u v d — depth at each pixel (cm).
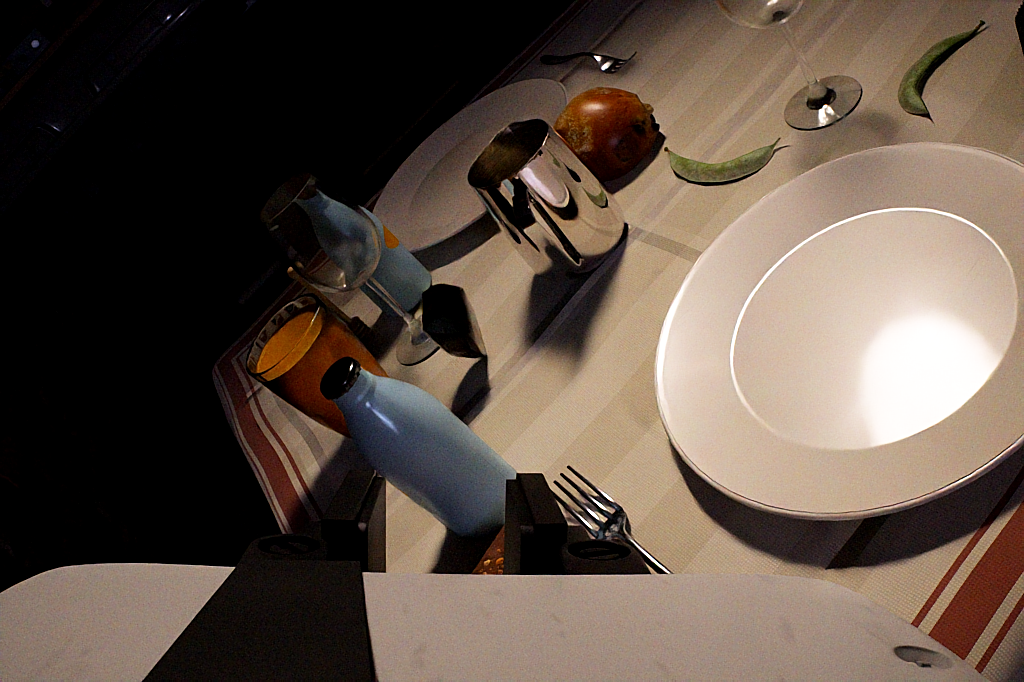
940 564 33.2
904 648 6.4
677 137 69.6
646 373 54.0
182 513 214.2
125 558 163.2
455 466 49.7
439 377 68.7
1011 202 41.0
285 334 65.9
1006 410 34.3
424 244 80.9
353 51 293.9
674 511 45.5
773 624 6.9
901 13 60.8
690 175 64.2
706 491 45.0
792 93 63.3
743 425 44.9
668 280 58.5
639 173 69.7
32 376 199.1
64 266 162.3
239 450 254.7
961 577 32.0
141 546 173.3
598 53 91.0
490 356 66.1
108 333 292.0
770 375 46.3
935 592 32.5
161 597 7.2
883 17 62.0
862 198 49.6
